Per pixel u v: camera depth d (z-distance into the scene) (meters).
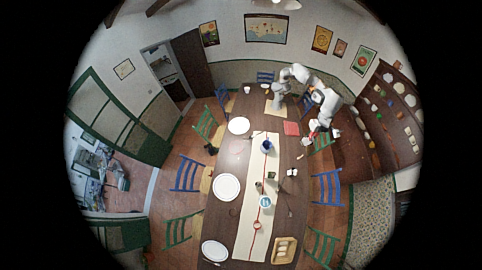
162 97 1.510
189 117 2.337
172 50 1.319
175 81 2.165
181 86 2.484
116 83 0.431
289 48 1.385
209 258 0.314
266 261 0.301
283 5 0.250
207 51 1.687
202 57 1.626
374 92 0.493
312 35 0.932
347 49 0.739
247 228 0.524
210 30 1.201
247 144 0.965
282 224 0.512
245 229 0.520
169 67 1.880
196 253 0.622
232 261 0.317
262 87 1.553
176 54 1.422
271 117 1.143
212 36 1.339
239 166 0.845
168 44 1.156
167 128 1.810
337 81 1.491
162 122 1.636
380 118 0.433
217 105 2.487
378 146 0.486
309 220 0.884
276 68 1.907
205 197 1.271
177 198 1.223
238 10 0.811
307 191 0.641
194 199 1.241
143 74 0.884
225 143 0.988
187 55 1.524
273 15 0.821
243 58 1.832
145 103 1.120
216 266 0.266
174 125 2.041
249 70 2.100
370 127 0.683
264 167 0.821
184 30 1.092
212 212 0.612
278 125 1.069
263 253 0.361
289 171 0.708
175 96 2.600
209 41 1.447
